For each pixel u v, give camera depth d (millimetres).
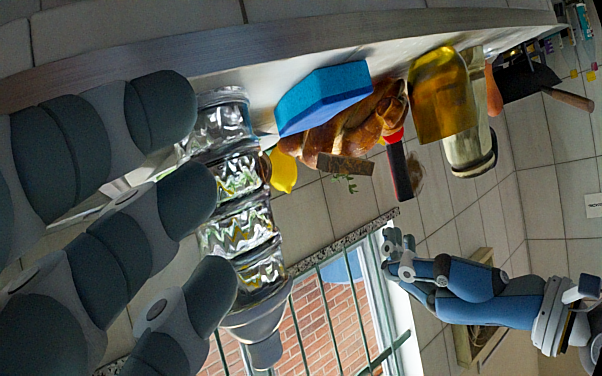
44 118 71
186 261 720
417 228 1077
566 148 1184
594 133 1054
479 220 1259
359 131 398
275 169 576
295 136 447
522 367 1387
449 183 1180
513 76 883
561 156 1211
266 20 200
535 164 1329
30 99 135
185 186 125
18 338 55
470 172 450
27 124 67
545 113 1239
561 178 1229
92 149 82
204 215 132
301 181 879
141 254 105
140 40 164
